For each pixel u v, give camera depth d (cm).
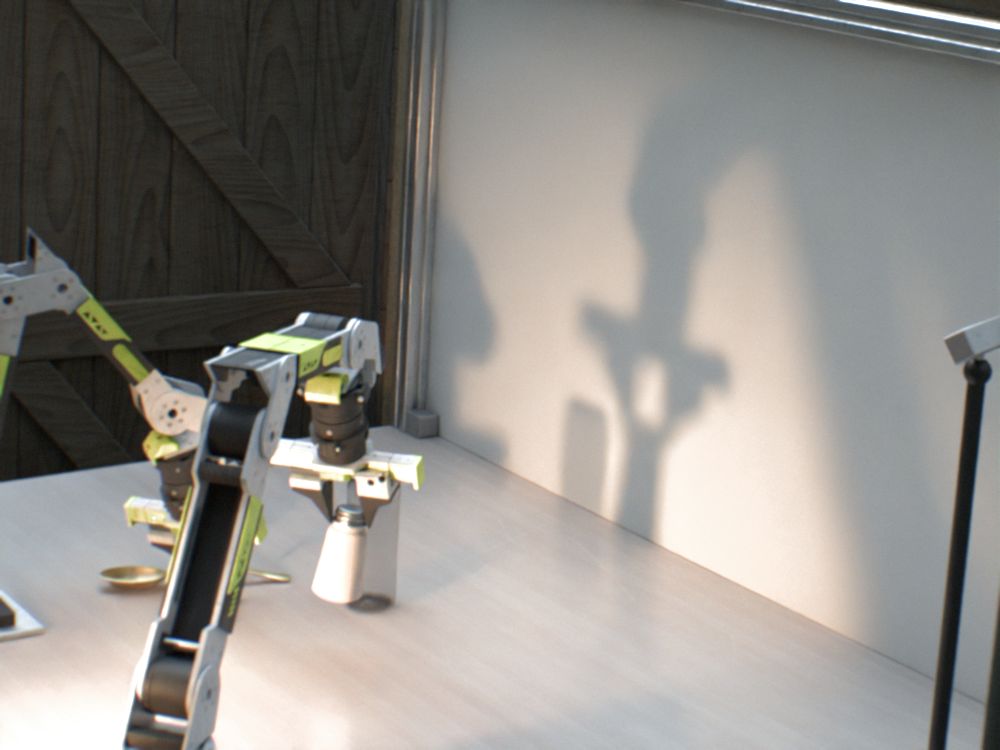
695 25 284.8
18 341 248.8
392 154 385.6
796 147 271.0
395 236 389.2
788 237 273.1
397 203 388.1
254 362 216.2
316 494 248.3
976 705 250.6
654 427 296.7
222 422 214.5
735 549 284.7
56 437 356.2
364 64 375.9
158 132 358.0
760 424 279.4
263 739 229.3
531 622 267.1
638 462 299.9
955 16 246.7
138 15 350.4
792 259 272.8
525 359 319.6
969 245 249.0
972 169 247.9
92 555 278.2
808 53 268.2
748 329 280.2
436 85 331.9
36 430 356.1
